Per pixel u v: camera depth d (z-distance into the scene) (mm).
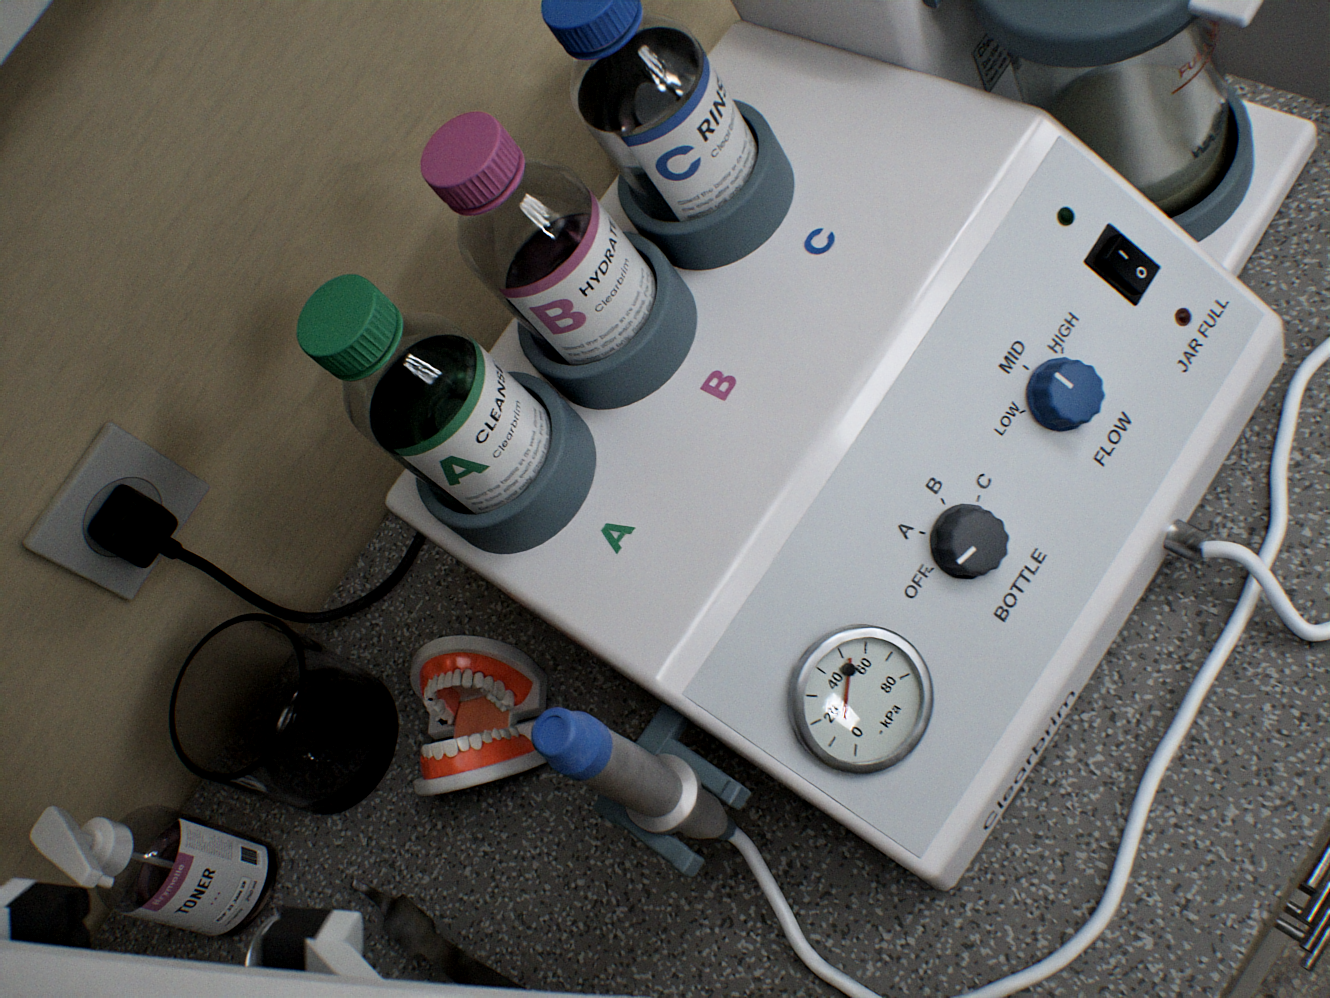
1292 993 1337
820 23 681
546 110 882
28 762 801
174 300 743
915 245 622
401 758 830
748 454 615
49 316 691
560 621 623
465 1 797
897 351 609
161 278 731
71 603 778
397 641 867
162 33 668
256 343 797
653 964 712
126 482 760
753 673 598
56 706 800
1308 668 633
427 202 845
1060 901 640
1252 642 649
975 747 620
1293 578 653
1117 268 623
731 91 708
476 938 761
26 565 745
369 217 817
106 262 703
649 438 641
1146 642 672
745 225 643
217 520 832
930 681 606
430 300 882
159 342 748
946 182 629
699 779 594
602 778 534
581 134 915
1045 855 652
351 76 763
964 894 660
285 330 808
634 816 594
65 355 708
